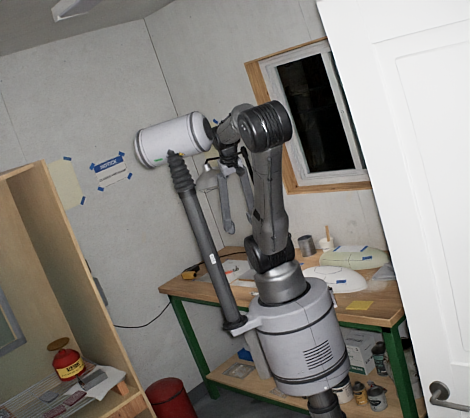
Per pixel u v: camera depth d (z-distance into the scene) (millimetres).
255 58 2867
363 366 2876
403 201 1253
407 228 1275
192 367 3541
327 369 1863
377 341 3063
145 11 3144
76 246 2302
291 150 3088
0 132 2783
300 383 1872
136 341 3281
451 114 1076
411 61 1094
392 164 1235
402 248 1310
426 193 1209
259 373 3196
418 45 1074
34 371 2692
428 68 1072
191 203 1746
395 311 2131
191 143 1688
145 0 2787
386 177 1262
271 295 1888
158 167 3432
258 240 1814
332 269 2558
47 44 2963
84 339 2736
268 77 2989
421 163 1188
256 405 3301
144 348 3315
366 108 1225
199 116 1702
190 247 3569
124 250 3256
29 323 2693
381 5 1084
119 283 3225
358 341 2897
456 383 1341
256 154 1517
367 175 2780
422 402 2495
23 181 2458
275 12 2646
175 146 1701
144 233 3351
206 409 3429
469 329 1252
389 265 2496
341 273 2489
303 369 1853
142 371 3297
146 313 3336
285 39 2674
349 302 2344
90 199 3124
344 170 2932
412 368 2445
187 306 3536
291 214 3156
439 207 1189
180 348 3487
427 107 1112
